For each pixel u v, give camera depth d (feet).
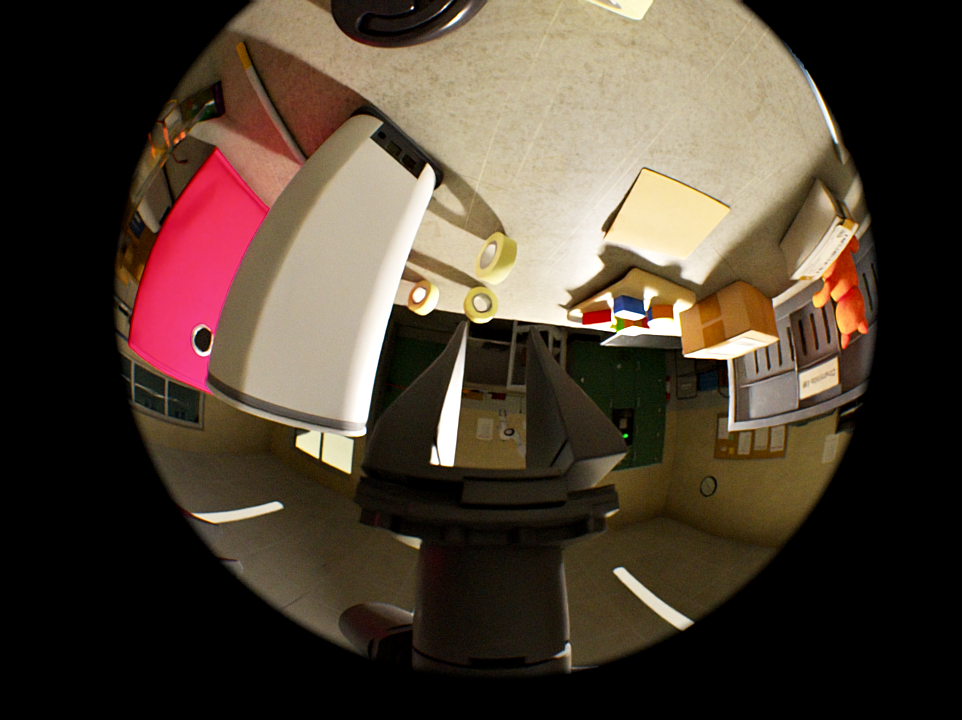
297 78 0.282
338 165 0.360
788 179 0.269
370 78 0.353
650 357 9.384
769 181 0.333
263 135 0.410
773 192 0.353
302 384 0.273
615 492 0.170
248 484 3.607
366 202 0.416
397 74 0.355
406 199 0.507
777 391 0.769
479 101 0.432
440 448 0.234
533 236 0.871
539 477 0.178
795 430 2.081
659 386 8.800
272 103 0.318
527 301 1.402
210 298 0.473
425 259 1.107
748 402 1.050
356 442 8.808
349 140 0.381
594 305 1.240
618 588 2.516
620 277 1.033
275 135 0.430
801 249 0.349
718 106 0.258
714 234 0.639
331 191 0.350
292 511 4.070
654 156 0.470
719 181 0.446
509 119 0.471
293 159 0.544
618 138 0.459
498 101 0.429
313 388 0.287
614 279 1.057
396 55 0.308
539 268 1.065
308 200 0.312
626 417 8.297
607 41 0.243
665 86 0.288
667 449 8.793
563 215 0.750
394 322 11.503
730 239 0.627
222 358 0.172
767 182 0.341
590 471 0.210
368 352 0.393
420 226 0.886
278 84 0.269
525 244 0.922
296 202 0.296
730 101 0.224
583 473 0.211
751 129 0.246
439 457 0.233
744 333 0.736
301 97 0.343
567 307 1.412
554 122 0.461
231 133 0.330
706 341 0.993
